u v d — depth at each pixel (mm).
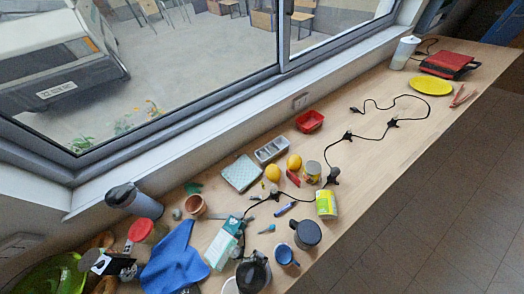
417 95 1067
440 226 1344
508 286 1092
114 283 595
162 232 684
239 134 892
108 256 574
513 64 2535
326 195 657
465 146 1765
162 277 601
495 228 1293
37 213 542
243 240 657
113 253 608
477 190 1480
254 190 786
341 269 1248
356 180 758
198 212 681
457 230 1314
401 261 1236
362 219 1443
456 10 1681
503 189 1460
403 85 1147
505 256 1185
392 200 1512
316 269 1265
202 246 661
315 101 1149
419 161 1720
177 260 615
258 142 975
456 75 1089
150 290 585
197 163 839
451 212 1397
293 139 957
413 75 1205
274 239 647
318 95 1123
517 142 1724
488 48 1311
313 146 908
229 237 604
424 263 1213
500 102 2091
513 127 1841
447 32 1964
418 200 1486
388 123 936
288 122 1051
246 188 798
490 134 1820
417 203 1472
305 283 1222
